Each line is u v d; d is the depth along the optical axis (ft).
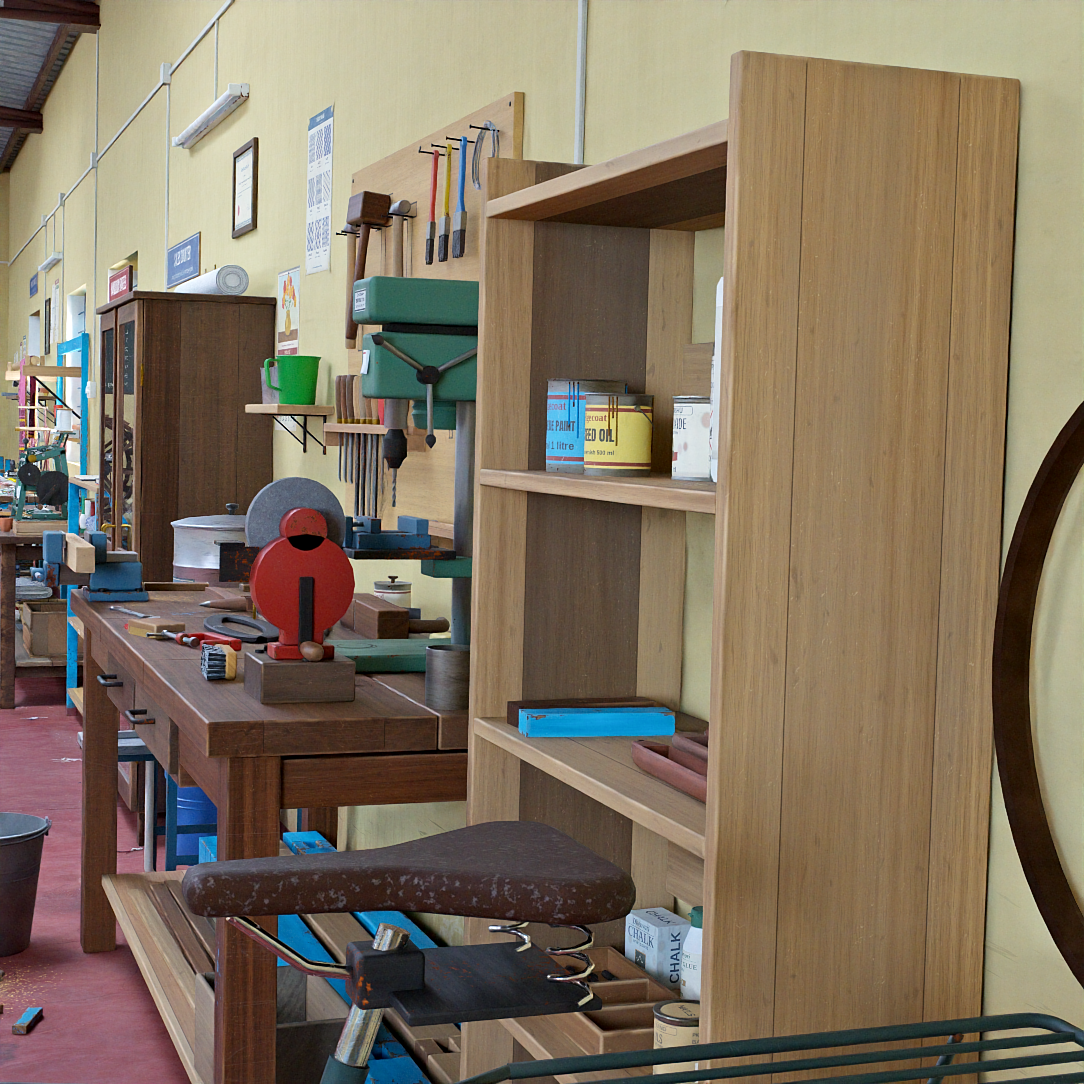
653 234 8.323
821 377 5.815
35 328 48.555
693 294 8.492
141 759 15.318
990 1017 4.801
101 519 20.127
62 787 20.230
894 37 6.804
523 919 3.767
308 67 16.300
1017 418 6.054
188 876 3.778
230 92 18.890
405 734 8.376
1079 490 5.738
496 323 8.099
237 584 15.337
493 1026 8.319
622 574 8.384
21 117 44.271
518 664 8.242
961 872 6.115
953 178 5.928
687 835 5.998
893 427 5.915
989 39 6.217
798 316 5.773
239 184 19.320
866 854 5.987
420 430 12.450
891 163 5.848
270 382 15.289
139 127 27.256
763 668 5.814
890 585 5.950
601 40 9.601
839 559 5.880
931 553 5.994
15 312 53.526
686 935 8.144
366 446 14.009
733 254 5.691
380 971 3.867
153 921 12.611
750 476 5.754
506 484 7.765
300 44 16.621
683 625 8.584
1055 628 5.853
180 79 23.446
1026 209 6.011
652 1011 7.514
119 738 15.915
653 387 8.374
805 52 7.464
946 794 6.075
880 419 5.897
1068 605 5.789
